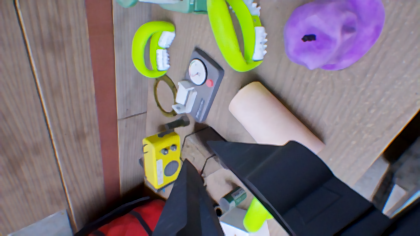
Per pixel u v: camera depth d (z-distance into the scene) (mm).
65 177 712
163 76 640
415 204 54
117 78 646
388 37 276
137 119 782
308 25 229
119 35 584
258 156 90
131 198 1015
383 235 51
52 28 480
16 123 533
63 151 657
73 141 661
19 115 528
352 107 327
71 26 501
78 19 503
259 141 374
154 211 820
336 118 347
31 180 639
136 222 776
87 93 610
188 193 103
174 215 93
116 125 731
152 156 634
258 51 380
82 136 672
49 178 674
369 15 264
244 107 376
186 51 545
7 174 584
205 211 114
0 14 416
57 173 683
